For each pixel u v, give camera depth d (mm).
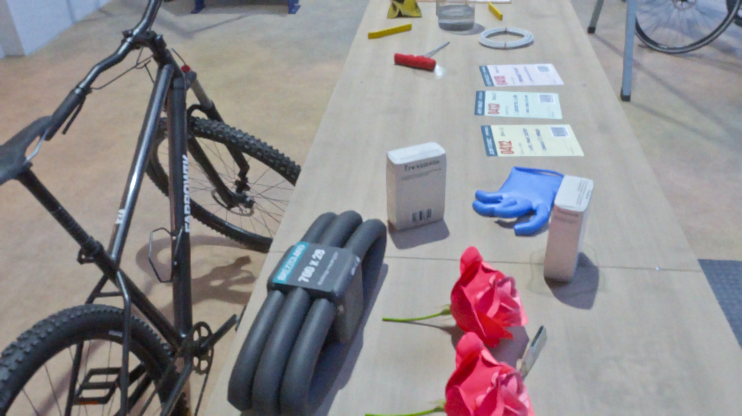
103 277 1350
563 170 939
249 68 4023
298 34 4537
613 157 966
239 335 678
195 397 1868
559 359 637
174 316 1612
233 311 2168
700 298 703
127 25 4835
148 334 1423
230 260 2402
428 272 755
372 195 899
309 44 4357
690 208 2591
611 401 592
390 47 1393
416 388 612
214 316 2151
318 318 583
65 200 2791
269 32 4594
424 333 672
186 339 1538
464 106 1132
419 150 795
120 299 2238
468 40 1415
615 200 869
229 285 2282
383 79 1246
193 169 2982
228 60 4152
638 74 3749
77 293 2272
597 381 612
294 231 833
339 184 926
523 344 655
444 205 831
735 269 2263
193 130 1866
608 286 724
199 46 4393
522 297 714
